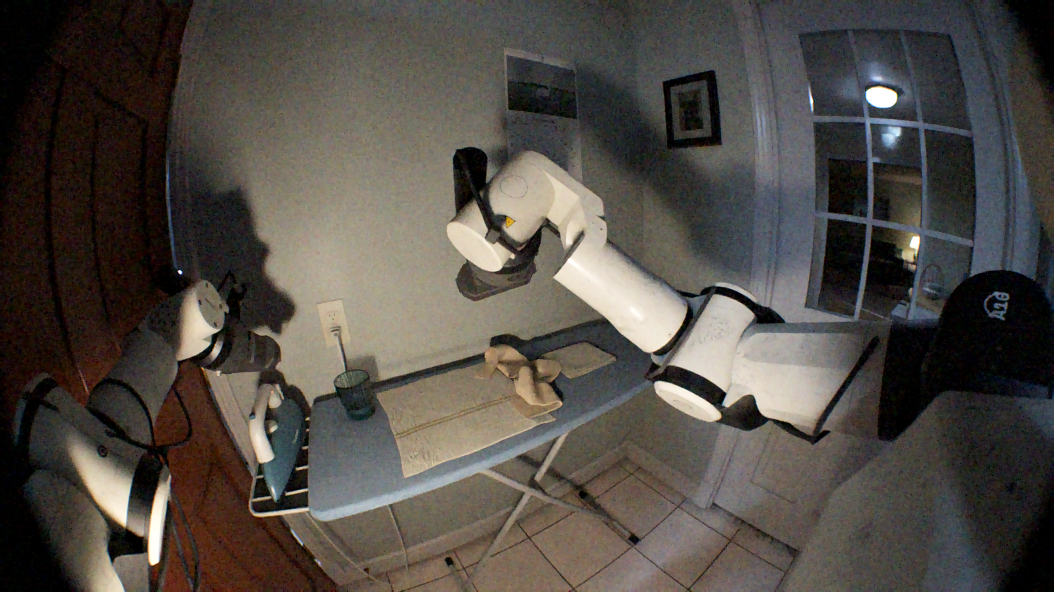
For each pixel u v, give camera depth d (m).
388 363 0.804
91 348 0.118
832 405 0.153
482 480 1.067
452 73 0.728
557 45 0.876
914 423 0.055
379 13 0.566
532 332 1.056
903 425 0.105
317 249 0.648
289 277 0.618
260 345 0.376
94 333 0.130
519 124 0.868
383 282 0.759
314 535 0.706
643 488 1.329
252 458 0.580
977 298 0.060
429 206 0.787
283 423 0.477
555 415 0.629
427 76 0.694
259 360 0.367
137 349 0.126
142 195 0.277
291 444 0.463
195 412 0.404
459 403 0.677
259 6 0.371
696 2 0.761
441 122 0.750
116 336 0.187
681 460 1.260
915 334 0.107
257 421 0.388
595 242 0.292
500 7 0.738
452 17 0.675
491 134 0.835
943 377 0.066
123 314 0.214
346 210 0.670
